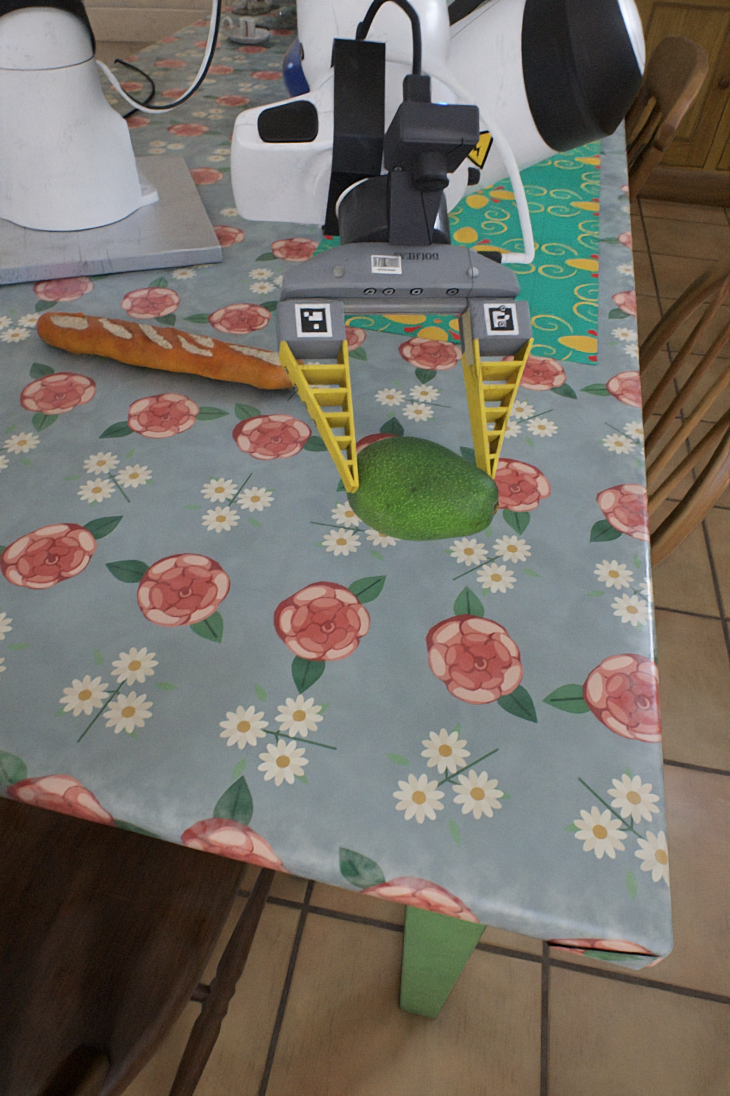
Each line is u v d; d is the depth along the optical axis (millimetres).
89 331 599
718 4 2479
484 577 457
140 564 453
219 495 501
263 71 1263
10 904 604
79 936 590
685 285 2424
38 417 554
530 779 364
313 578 451
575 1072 902
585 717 390
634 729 386
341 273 369
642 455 552
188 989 565
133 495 497
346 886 343
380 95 355
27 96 666
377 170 368
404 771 364
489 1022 935
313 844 337
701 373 771
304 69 412
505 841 341
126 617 424
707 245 2657
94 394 577
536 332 672
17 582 439
